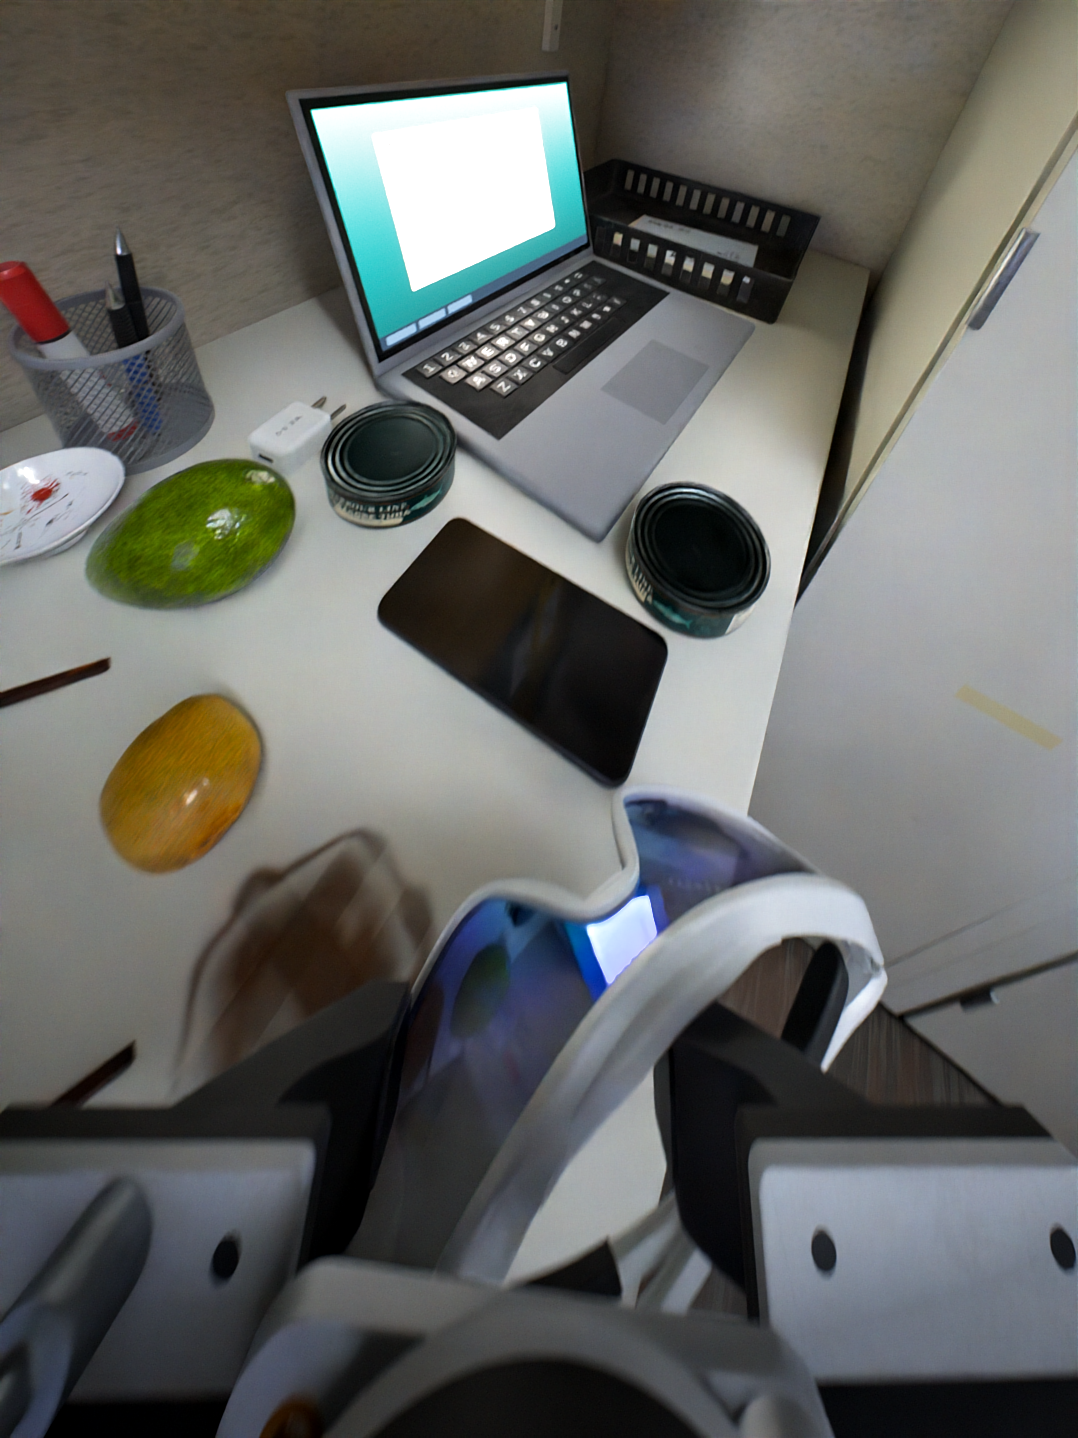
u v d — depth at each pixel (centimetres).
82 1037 16.9
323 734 24.1
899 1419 5.4
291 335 48.0
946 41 65.1
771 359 54.8
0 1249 5.7
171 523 24.2
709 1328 5.0
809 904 12.4
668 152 89.3
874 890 52.8
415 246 44.3
